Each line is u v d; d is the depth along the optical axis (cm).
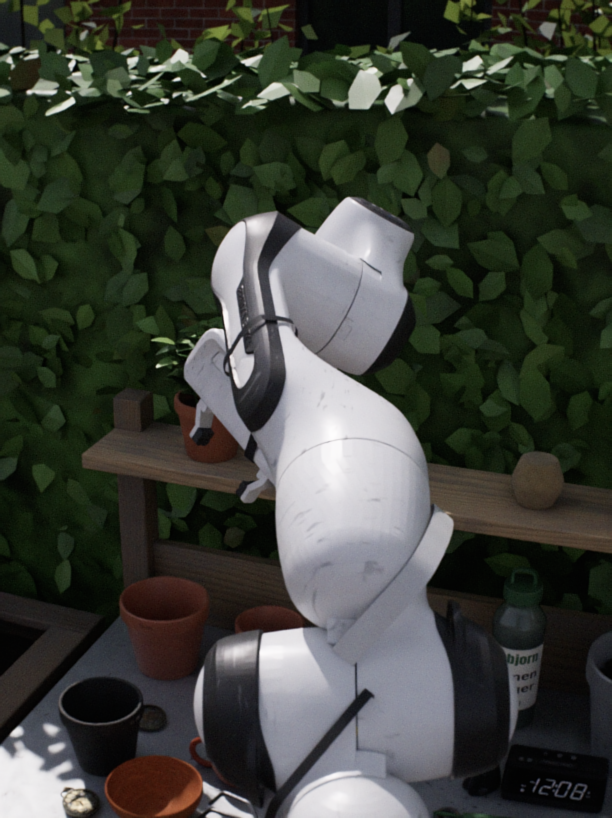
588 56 209.1
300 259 100.3
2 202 188.9
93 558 208.6
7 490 209.7
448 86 155.9
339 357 104.1
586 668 148.9
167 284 184.2
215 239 175.4
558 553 177.8
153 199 179.8
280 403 86.8
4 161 184.2
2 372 199.3
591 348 165.5
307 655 76.7
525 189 157.5
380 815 69.8
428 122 161.7
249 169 169.8
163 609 175.3
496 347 167.3
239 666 76.6
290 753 74.4
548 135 153.7
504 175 158.3
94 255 186.7
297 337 94.1
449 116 158.0
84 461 164.8
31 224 188.5
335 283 101.2
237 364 92.5
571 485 156.8
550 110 154.1
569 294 163.8
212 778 148.6
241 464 162.1
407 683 75.2
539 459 149.5
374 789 71.6
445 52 210.5
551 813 141.9
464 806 143.6
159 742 155.4
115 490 199.9
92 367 194.3
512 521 147.1
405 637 76.9
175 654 166.6
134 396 172.0
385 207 163.8
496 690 75.4
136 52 290.1
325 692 75.0
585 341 165.4
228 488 158.4
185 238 180.4
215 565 178.5
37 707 161.7
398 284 104.9
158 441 169.0
